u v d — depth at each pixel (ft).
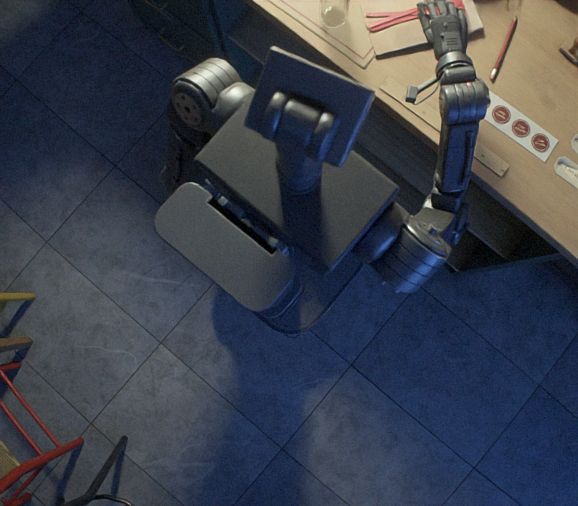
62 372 6.025
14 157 6.330
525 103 3.308
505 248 4.517
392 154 4.620
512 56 3.347
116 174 6.297
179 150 2.907
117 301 6.119
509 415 5.940
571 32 3.372
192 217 2.138
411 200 5.871
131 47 6.485
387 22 3.321
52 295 6.131
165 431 5.944
